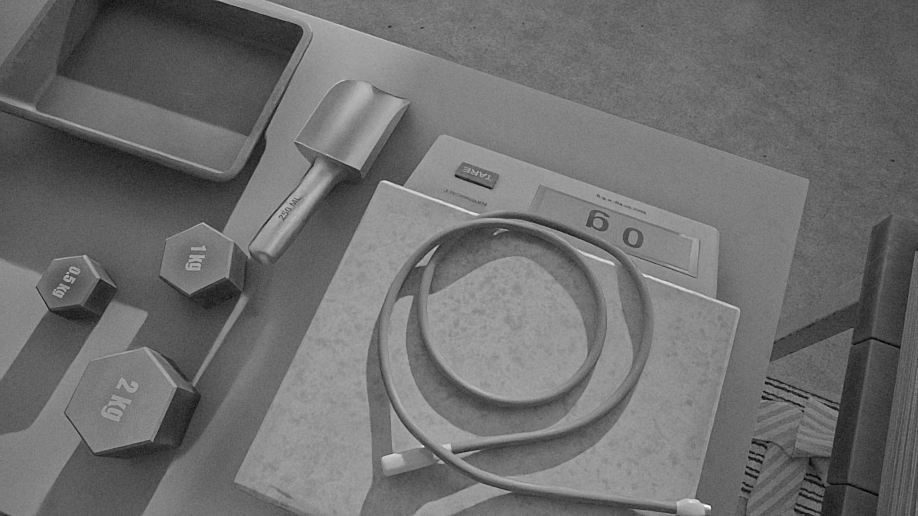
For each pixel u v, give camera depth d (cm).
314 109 66.8
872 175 158.8
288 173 64.1
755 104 165.9
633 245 54.0
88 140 61.2
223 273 55.8
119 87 67.3
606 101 166.1
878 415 63.9
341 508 43.0
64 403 56.1
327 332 47.2
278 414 45.1
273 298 59.6
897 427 62.4
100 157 64.7
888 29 174.6
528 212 51.2
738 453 54.9
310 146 63.0
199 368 57.2
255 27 67.8
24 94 65.6
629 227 55.6
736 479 54.1
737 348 58.1
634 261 52.7
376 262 49.2
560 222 51.6
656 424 45.0
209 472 54.2
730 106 165.7
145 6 70.6
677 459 44.2
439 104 67.1
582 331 47.3
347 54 69.2
